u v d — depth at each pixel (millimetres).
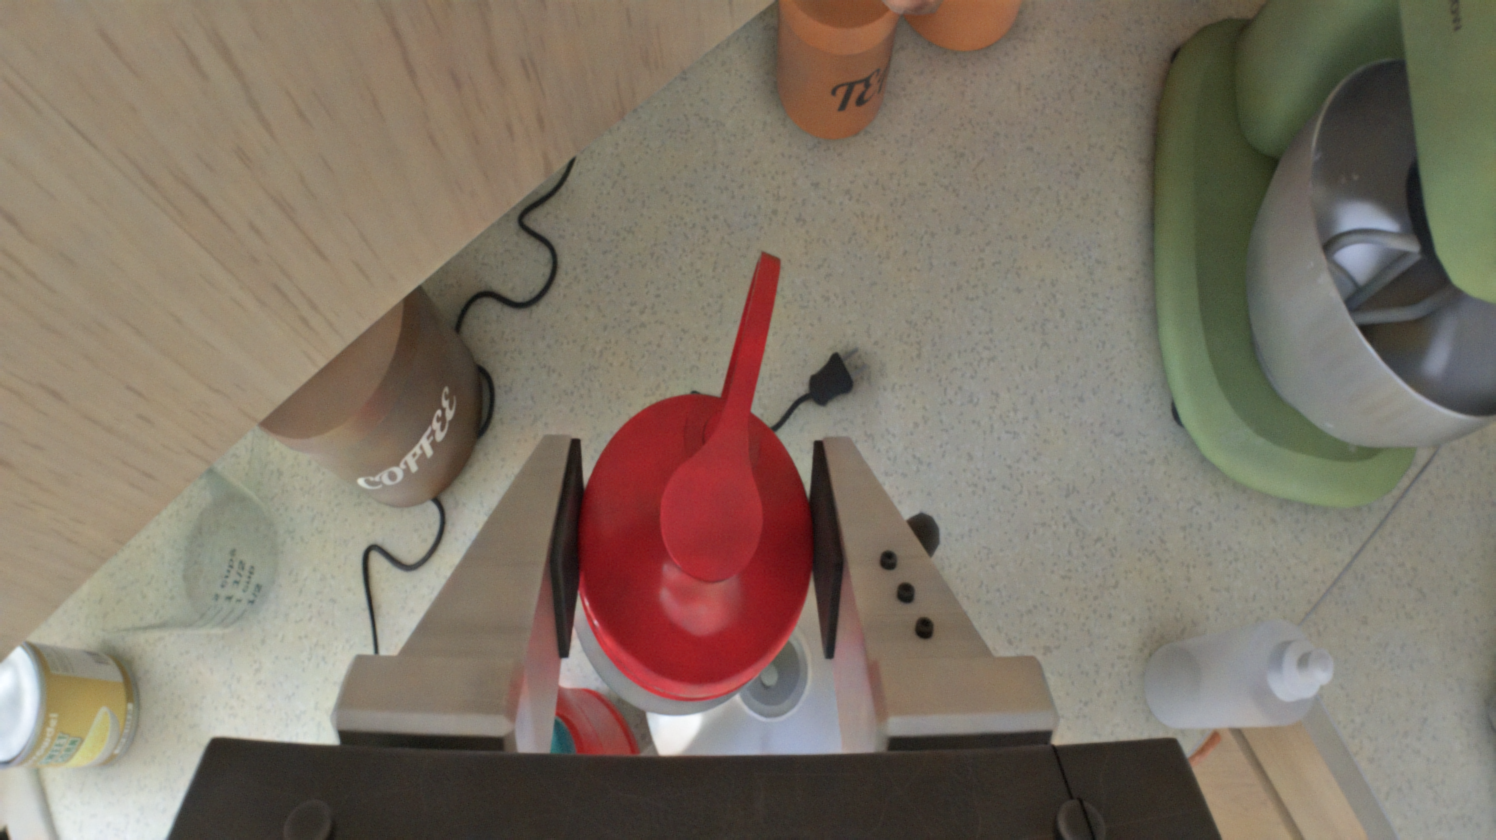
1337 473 594
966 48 719
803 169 704
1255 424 603
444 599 138
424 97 144
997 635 613
